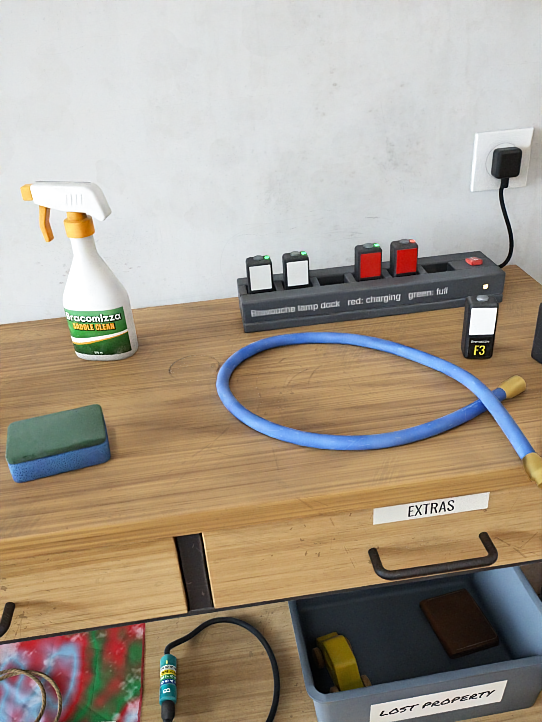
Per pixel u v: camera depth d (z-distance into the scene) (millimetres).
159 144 850
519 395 688
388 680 1021
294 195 908
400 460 610
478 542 678
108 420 701
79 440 620
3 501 599
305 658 905
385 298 852
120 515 572
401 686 860
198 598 672
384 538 656
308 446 632
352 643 1082
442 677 867
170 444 656
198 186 884
